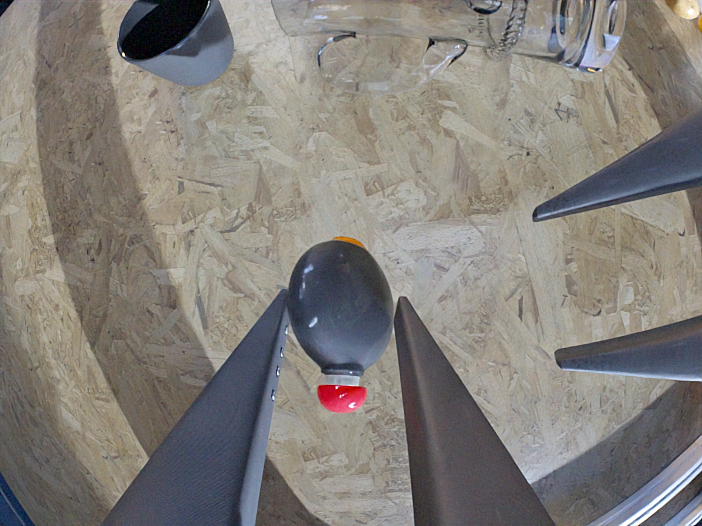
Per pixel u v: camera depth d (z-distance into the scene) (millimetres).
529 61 250
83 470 308
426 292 266
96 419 299
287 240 273
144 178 281
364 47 261
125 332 289
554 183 254
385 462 275
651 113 240
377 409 273
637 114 242
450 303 265
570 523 263
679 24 225
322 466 279
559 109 250
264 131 271
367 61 261
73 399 301
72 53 285
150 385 290
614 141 246
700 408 245
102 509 310
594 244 253
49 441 312
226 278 278
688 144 80
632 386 254
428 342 132
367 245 268
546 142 253
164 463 77
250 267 276
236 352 119
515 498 75
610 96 244
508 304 261
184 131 276
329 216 269
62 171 290
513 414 264
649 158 89
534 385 262
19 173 297
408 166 263
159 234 282
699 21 208
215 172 275
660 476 245
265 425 105
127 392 293
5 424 323
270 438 282
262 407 103
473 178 259
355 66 262
